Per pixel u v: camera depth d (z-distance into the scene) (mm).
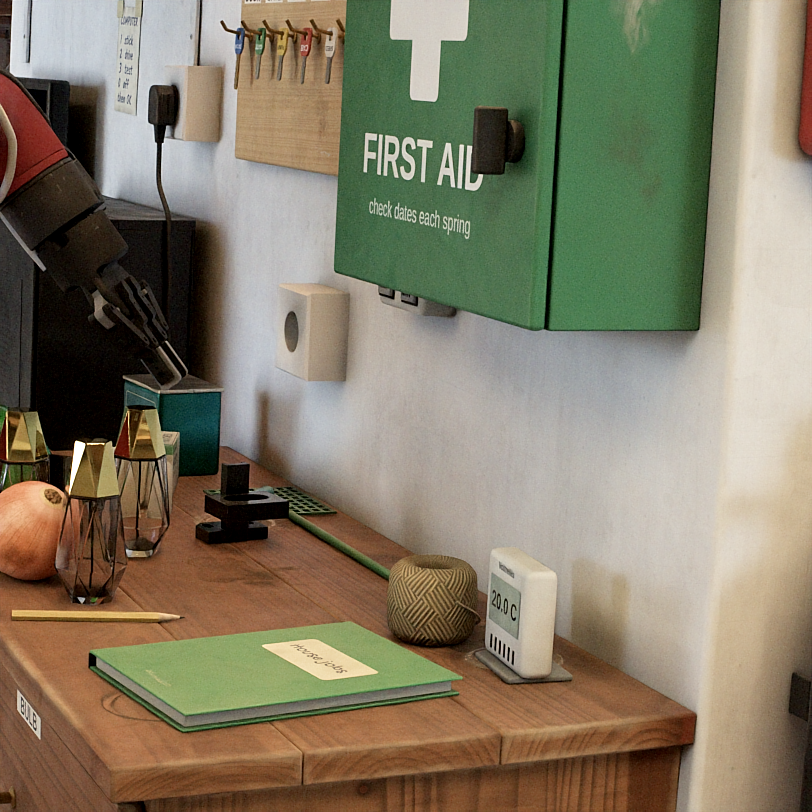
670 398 1392
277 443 2095
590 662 1475
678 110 1320
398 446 1814
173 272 2260
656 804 1384
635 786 1374
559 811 1352
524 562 1423
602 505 1482
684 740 1366
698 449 1361
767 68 1296
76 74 2800
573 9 1276
